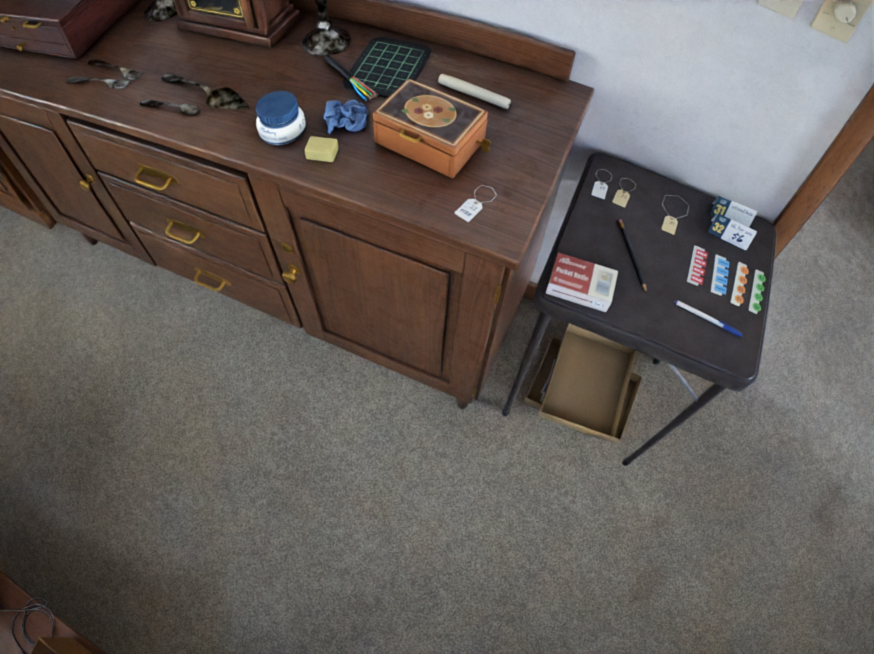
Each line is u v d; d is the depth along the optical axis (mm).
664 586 1446
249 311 1820
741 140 1031
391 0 1116
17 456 1585
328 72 1085
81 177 1361
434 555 1493
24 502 1519
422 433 1646
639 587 1448
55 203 1627
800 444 1621
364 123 999
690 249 1093
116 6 1174
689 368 1009
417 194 941
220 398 1688
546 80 1079
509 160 977
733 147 1054
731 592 1429
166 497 1550
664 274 1065
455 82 1042
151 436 1630
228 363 1740
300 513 1540
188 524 1516
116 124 1038
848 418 1656
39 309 1825
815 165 983
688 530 1514
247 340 1777
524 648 1381
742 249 1097
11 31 1121
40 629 1184
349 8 1132
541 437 1643
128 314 1815
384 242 1012
